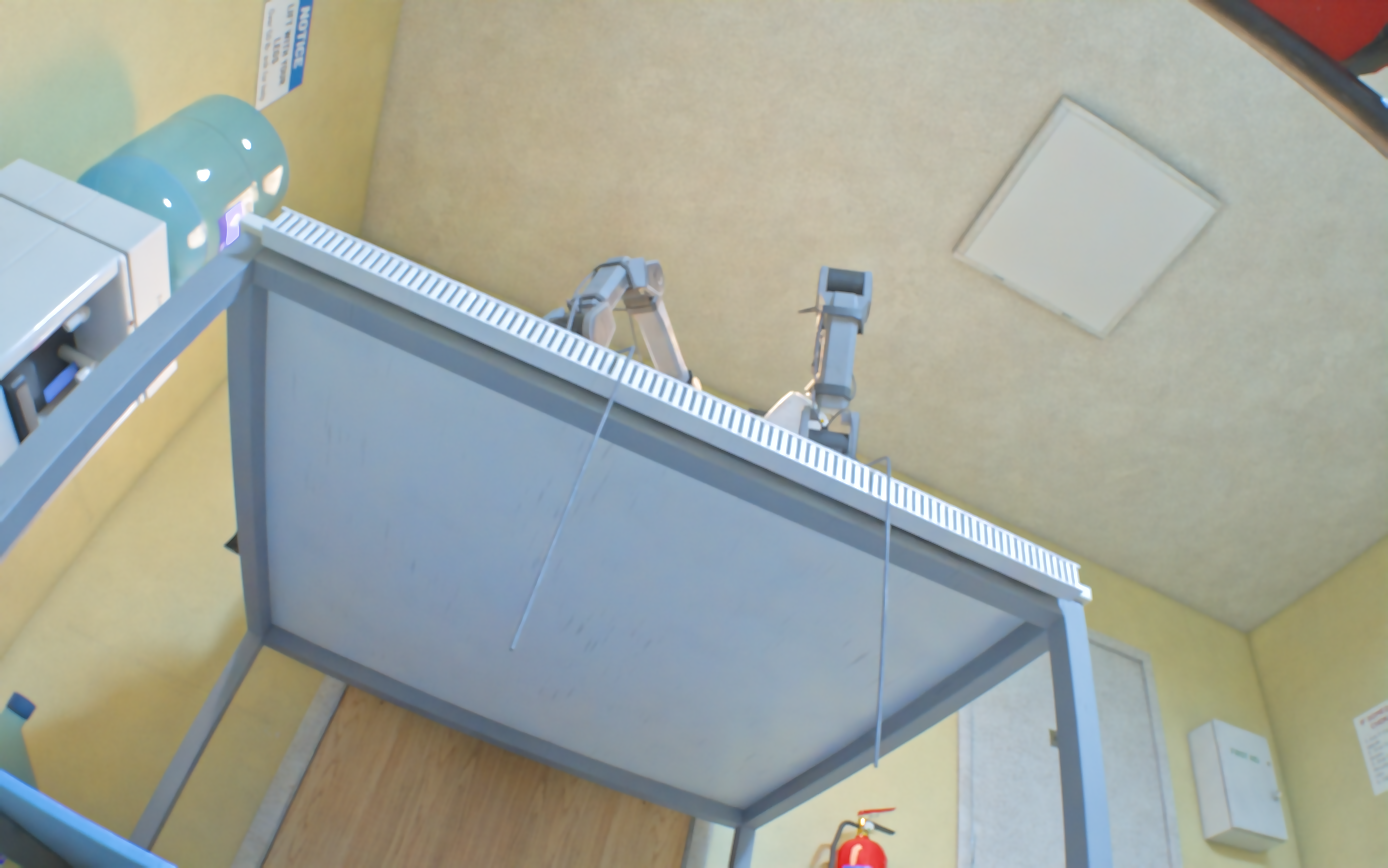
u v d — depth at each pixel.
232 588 1.840
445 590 1.323
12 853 0.697
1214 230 2.204
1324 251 2.141
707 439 0.937
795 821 2.023
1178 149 2.069
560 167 2.531
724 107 2.297
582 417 0.929
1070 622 1.007
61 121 1.100
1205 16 1.798
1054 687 0.966
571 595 1.254
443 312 0.881
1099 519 3.114
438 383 0.993
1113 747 2.622
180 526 1.878
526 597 1.284
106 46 1.120
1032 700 2.628
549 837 1.766
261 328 0.966
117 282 0.957
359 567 1.335
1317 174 1.990
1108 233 2.259
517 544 1.190
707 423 0.920
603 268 1.249
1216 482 2.859
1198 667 3.111
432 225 2.770
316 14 1.772
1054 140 2.109
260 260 0.859
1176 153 2.079
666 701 1.434
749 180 2.446
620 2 2.128
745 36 2.137
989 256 2.405
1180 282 2.350
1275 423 2.615
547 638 1.361
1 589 1.403
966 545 0.976
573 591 1.245
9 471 0.579
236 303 0.910
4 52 0.899
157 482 1.924
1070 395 2.741
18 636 1.516
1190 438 2.748
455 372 0.919
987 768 2.366
